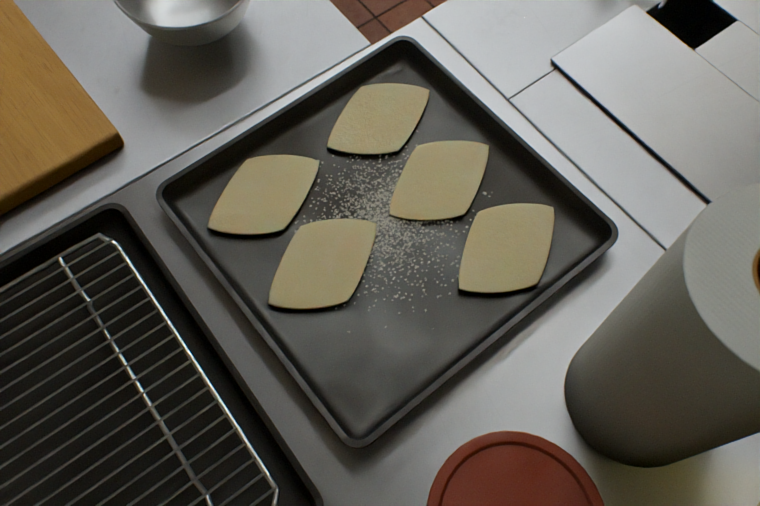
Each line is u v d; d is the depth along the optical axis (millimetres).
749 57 640
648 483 483
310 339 528
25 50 630
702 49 645
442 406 507
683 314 310
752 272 305
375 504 478
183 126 618
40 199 586
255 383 515
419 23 669
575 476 423
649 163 597
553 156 601
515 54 651
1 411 507
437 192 578
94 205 583
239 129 616
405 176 586
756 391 301
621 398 406
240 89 635
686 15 750
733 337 292
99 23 670
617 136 610
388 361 520
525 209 571
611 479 484
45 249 549
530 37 660
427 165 590
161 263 537
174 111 625
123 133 614
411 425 501
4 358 524
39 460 472
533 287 546
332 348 525
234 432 498
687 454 429
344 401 507
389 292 545
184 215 575
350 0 1889
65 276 553
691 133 604
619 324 392
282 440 477
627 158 600
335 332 531
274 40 661
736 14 662
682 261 309
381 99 621
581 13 672
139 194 587
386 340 528
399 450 493
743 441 496
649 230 569
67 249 543
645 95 623
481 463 427
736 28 655
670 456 438
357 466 489
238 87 636
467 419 503
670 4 695
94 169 598
